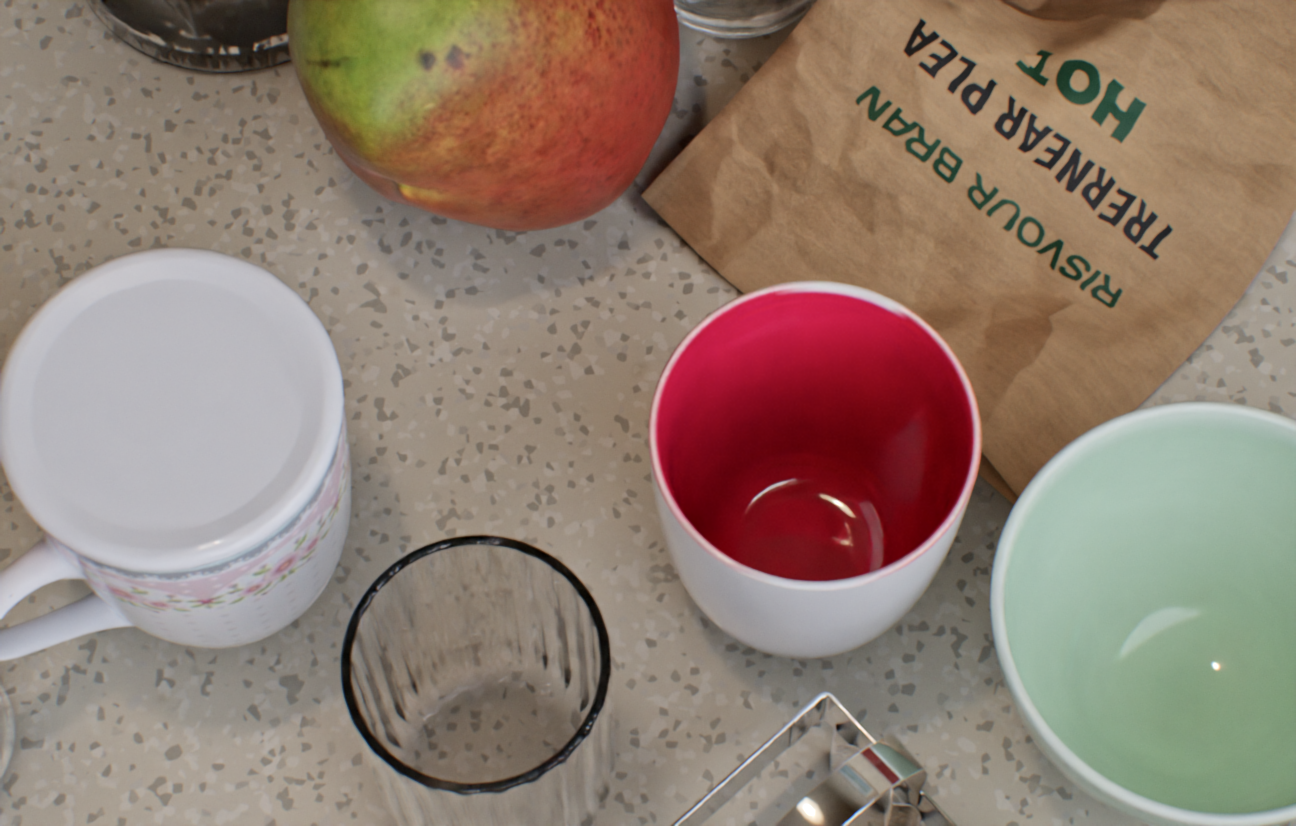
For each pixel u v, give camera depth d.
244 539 0.768
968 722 0.866
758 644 0.836
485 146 0.826
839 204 0.909
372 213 0.924
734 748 0.864
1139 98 0.904
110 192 0.927
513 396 0.902
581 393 0.903
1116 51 0.905
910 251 0.912
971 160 0.898
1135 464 0.833
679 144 0.932
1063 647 0.847
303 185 0.927
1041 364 0.891
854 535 0.878
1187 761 0.847
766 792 0.859
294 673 0.872
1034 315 0.905
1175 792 0.827
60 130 0.934
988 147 0.897
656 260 0.918
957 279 0.912
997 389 0.886
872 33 0.896
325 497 0.792
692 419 0.831
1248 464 0.832
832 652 0.840
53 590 0.882
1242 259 0.911
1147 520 0.848
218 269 0.794
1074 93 0.896
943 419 0.813
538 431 0.898
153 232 0.922
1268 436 0.820
